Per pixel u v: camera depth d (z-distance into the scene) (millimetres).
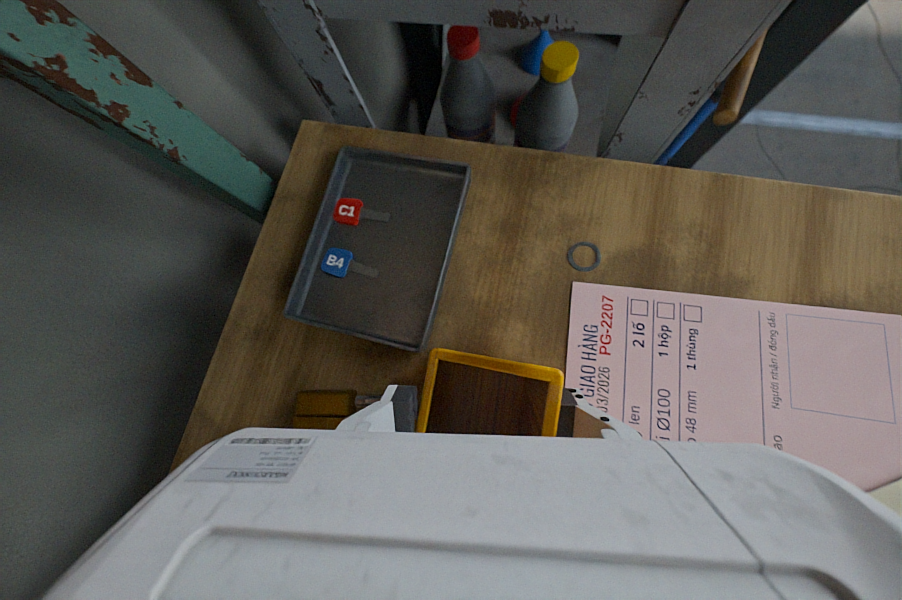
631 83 776
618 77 769
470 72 385
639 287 221
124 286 303
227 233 397
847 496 73
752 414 195
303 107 474
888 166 939
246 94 380
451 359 157
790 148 990
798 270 210
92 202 267
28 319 246
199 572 67
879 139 958
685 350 208
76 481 300
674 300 215
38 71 153
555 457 92
